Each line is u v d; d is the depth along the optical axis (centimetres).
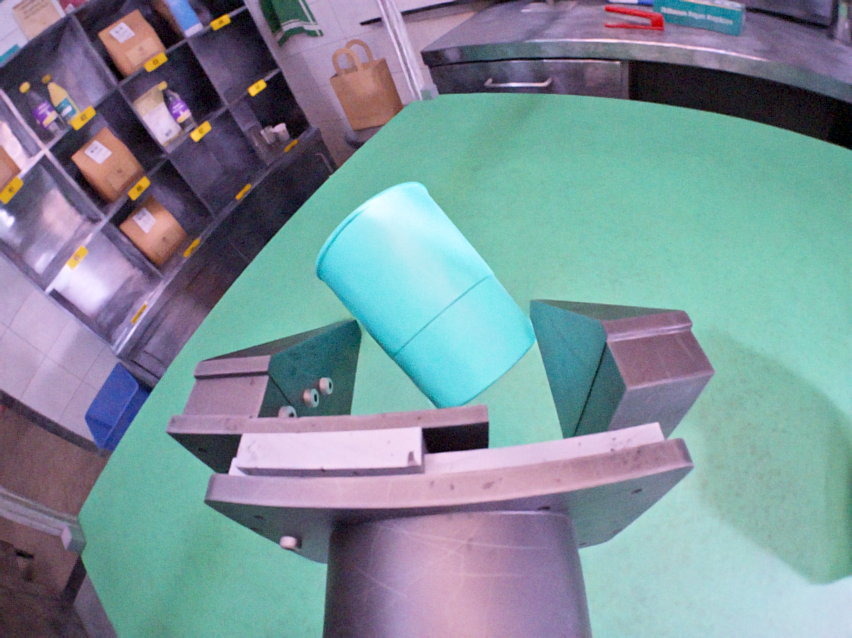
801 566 15.5
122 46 81.4
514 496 6.0
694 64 50.3
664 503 23.0
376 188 58.7
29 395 95.0
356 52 137.2
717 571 18.5
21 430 204.5
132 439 42.4
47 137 83.5
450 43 74.6
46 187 88.9
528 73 70.0
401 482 6.4
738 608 16.1
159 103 105.3
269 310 48.7
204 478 35.7
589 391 10.0
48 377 102.3
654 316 8.6
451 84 80.8
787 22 51.9
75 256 83.3
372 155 66.5
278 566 28.1
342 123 177.2
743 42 46.5
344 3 118.0
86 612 99.7
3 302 82.9
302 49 145.2
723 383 26.4
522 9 84.1
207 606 26.5
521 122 59.4
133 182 101.0
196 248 119.1
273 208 146.3
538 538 6.3
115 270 121.8
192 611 26.3
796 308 27.0
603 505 6.9
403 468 6.8
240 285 54.5
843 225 29.2
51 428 103.1
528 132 56.8
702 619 16.8
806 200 33.2
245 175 141.1
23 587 84.9
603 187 44.4
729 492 21.4
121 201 92.9
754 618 15.1
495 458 7.1
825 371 22.7
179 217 141.5
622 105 55.5
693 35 51.4
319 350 12.8
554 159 50.6
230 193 134.9
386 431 7.3
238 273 141.6
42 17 55.1
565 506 6.6
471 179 52.8
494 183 50.8
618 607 19.7
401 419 7.4
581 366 10.6
